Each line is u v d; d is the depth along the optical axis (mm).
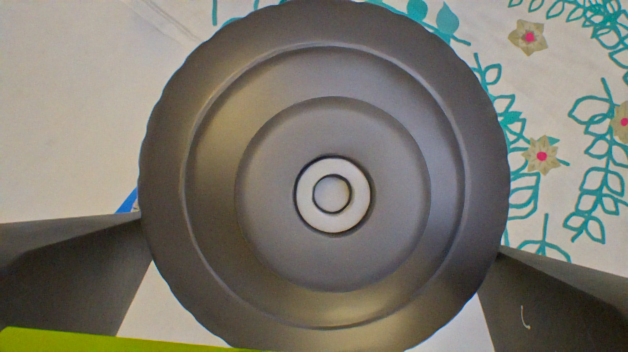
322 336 87
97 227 83
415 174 64
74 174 340
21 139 338
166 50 356
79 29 350
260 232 64
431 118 86
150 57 354
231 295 87
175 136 87
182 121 87
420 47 88
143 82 351
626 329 56
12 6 346
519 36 388
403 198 64
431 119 86
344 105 64
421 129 85
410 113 85
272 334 88
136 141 347
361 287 65
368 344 88
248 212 64
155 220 88
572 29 394
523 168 377
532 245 370
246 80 85
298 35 86
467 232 87
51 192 337
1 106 339
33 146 338
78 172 340
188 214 86
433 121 86
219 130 85
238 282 86
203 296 88
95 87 347
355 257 64
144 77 352
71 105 344
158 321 336
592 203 381
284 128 63
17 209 333
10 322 58
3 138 337
